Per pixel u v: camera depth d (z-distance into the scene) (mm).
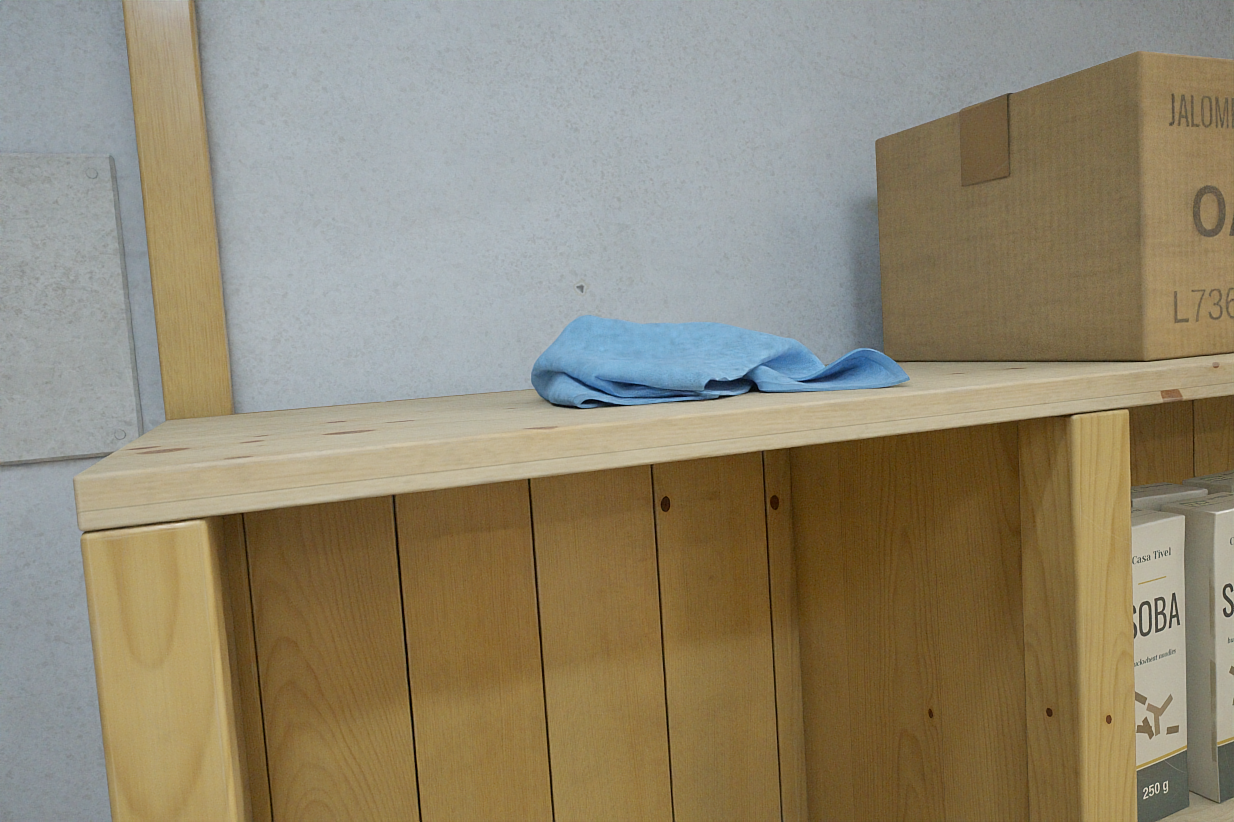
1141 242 596
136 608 357
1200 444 1040
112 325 679
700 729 828
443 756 745
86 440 677
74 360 671
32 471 672
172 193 653
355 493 384
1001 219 696
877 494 727
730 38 855
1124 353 614
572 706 783
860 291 921
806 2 882
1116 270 613
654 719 811
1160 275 602
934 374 616
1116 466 539
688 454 439
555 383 553
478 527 746
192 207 658
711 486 820
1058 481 539
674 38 835
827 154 899
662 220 840
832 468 783
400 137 753
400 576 729
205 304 664
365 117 742
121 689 356
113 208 675
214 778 370
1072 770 549
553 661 775
